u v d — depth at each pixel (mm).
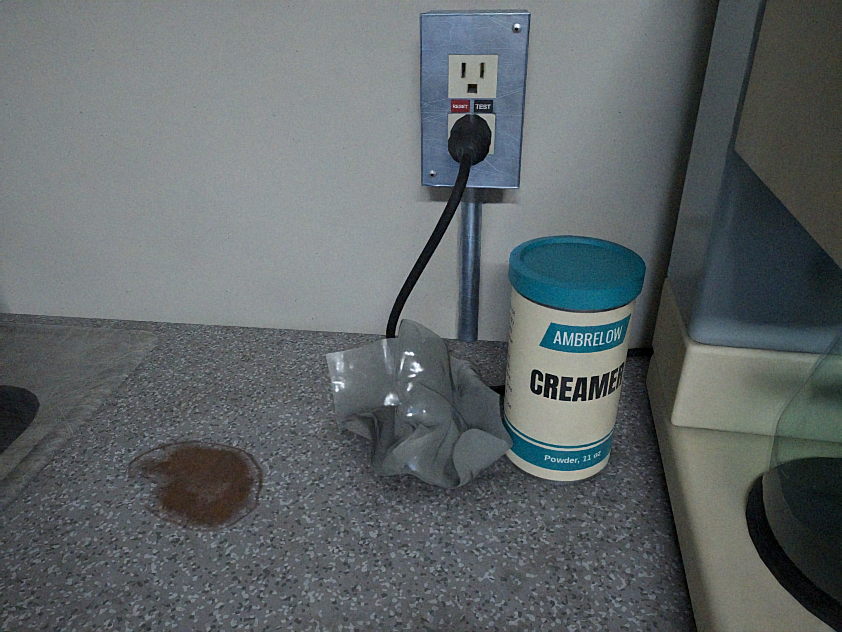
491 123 458
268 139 541
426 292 590
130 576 366
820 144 222
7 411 537
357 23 488
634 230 536
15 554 381
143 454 455
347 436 470
